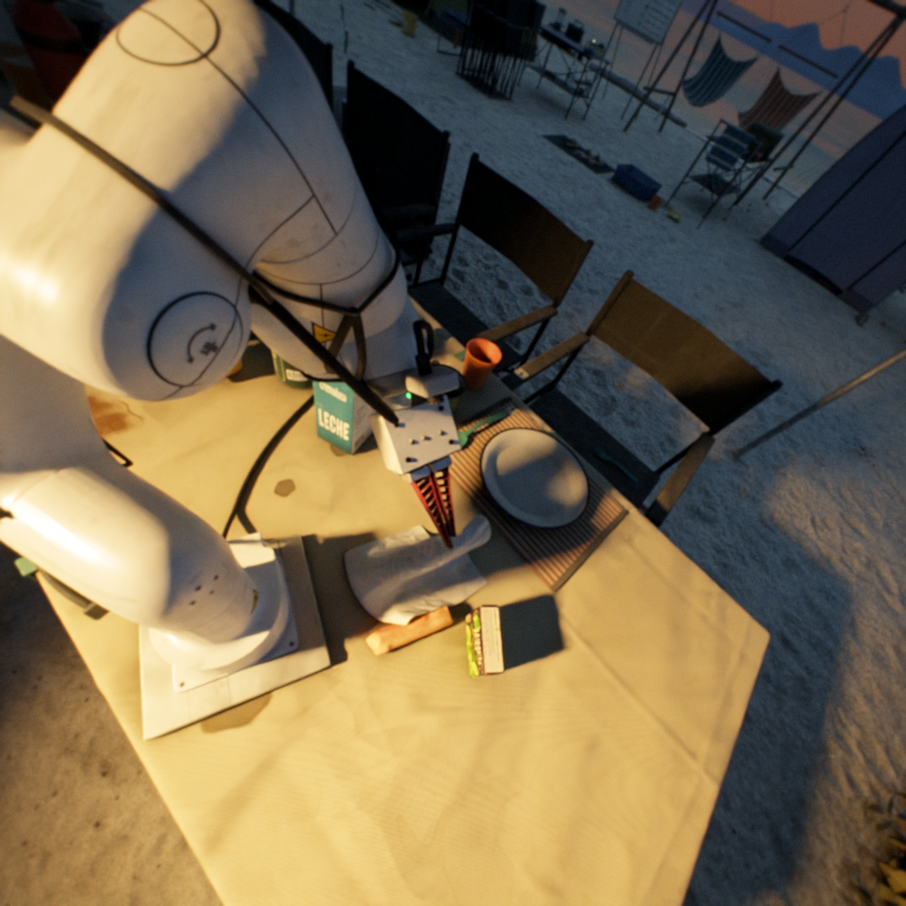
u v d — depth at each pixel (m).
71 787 0.834
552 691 0.549
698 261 3.819
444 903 0.403
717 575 1.699
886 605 1.920
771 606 1.695
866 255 4.252
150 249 0.128
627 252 3.400
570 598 0.635
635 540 0.742
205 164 0.128
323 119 0.153
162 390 0.156
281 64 0.135
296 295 0.228
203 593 0.270
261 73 0.131
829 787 1.333
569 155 4.463
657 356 1.158
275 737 0.434
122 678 0.423
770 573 1.802
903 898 1.194
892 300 5.290
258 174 0.140
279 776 0.419
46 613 0.974
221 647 0.390
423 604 0.552
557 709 0.538
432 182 1.363
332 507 0.598
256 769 0.416
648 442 2.057
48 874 0.766
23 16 0.633
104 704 0.917
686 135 7.499
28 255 0.118
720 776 0.554
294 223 0.168
